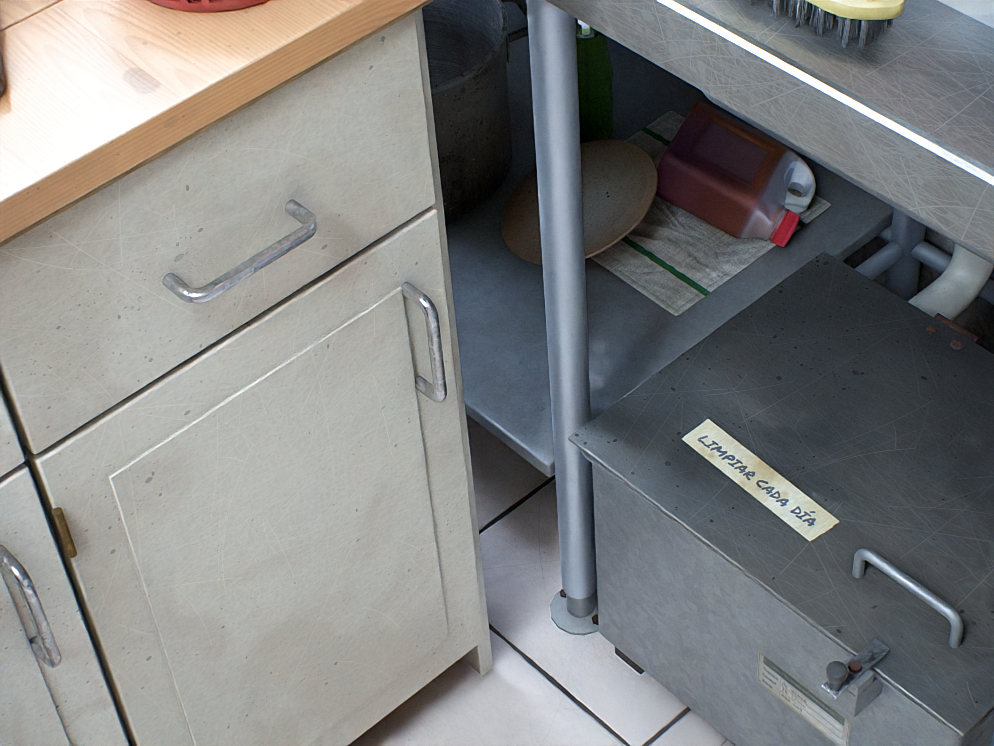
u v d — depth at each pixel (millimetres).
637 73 2338
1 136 1238
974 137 1176
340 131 1391
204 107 1270
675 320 2032
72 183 1225
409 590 1775
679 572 1782
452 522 1772
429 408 1651
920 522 1686
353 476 1619
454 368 1647
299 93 1342
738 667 1792
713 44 1273
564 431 1827
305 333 1483
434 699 1989
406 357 1584
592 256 2109
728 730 1880
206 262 1365
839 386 1807
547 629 2044
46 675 1480
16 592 1407
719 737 1935
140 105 1253
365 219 1462
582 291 1704
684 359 1845
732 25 1273
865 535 1679
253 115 1322
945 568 1648
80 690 1519
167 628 1550
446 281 1608
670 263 2093
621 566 1869
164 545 1492
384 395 1590
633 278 2080
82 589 1459
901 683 1569
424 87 1461
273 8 1321
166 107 1249
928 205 1194
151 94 1260
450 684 2001
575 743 1941
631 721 1955
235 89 1281
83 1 1341
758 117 1278
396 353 1571
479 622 1904
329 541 1645
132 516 1448
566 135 1567
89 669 1513
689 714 1957
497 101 2108
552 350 1755
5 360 1280
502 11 2103
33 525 1382
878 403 1789
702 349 1853
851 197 2153
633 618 1910
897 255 2121
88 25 1320
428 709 1981
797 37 1259
